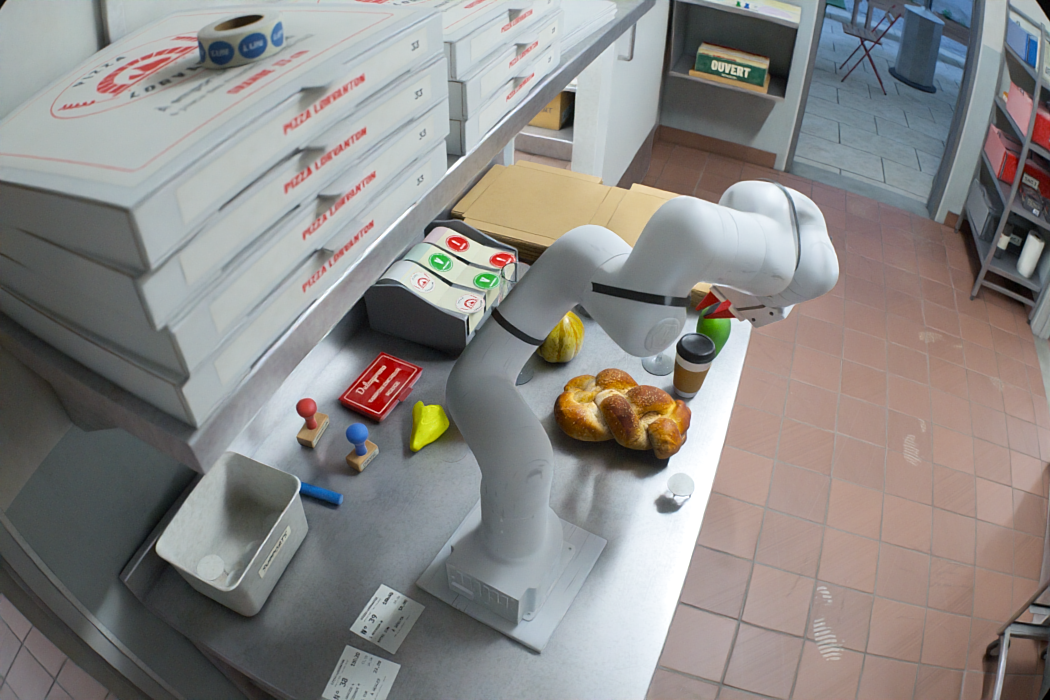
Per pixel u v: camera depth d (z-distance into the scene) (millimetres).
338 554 903
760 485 2087
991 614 1662
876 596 1775
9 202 338
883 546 1902
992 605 1687
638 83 2720
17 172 332
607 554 917
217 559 845
